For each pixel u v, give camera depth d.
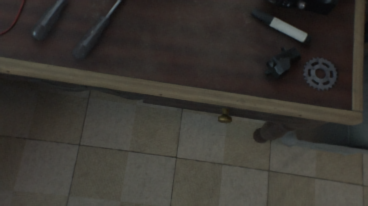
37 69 0.766
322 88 0.826
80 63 0.780
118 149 1.261
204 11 0.841
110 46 0.796
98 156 1.248
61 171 1.225
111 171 1.242
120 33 0.806
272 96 0.813
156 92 0.792
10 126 1.239
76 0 0.811
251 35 0.841
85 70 0.778
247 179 1.289
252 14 0.840
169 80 0.794
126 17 0.816
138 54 0.799
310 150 1.340
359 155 1.357
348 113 0.823
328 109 0.820
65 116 1.266
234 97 0.801
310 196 1.302
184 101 0.886
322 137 1.353
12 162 1.215
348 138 1.363
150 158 1.267
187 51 0.814
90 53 0.787
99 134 1.265
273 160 1.315
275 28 0.852
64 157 1.235
